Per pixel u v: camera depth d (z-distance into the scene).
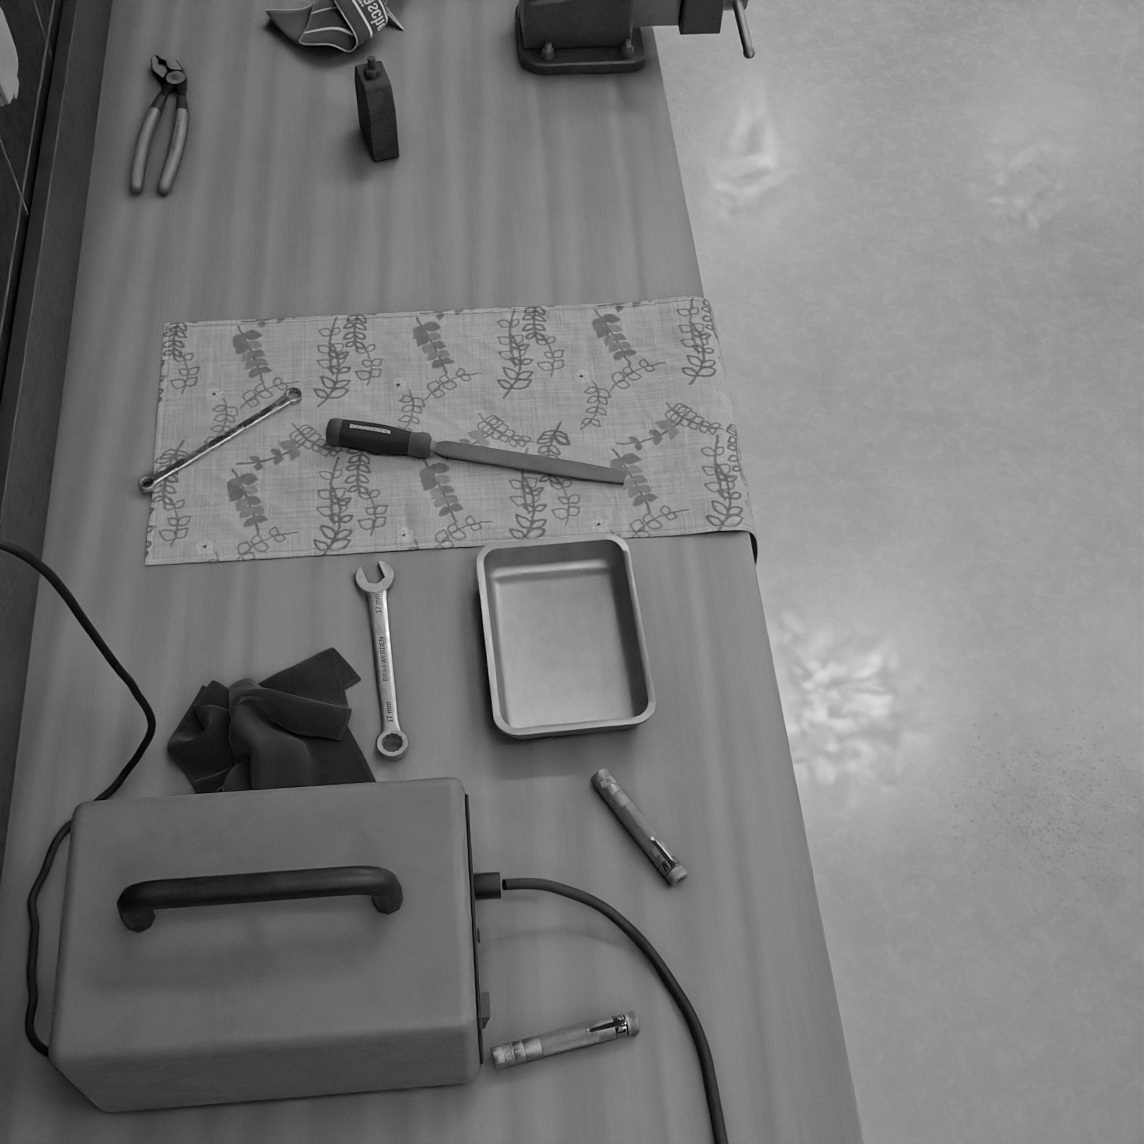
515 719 1.338
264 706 1.304
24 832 1.269
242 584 1.413
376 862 1.085
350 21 1.818
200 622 1.389
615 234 1.687
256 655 1.371
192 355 1.567
